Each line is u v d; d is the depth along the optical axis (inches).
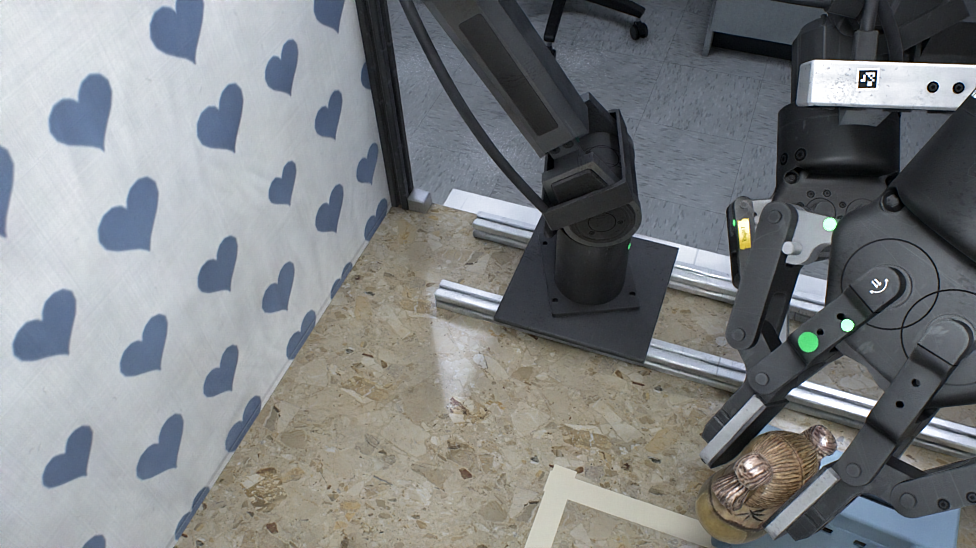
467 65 98.95
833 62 17.38
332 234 28.48
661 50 99.58
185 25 18.52
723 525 12.91
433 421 26.34
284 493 24.87
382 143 30.23
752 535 13.02
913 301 10.51
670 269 28.88
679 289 29.46
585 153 24.33
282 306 26.38
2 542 17.30
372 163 30.11
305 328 28.39
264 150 22.97
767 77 95.29
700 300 29.22
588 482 24.76
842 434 25.52
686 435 25.69
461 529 23.92
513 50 20.26
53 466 18.17
